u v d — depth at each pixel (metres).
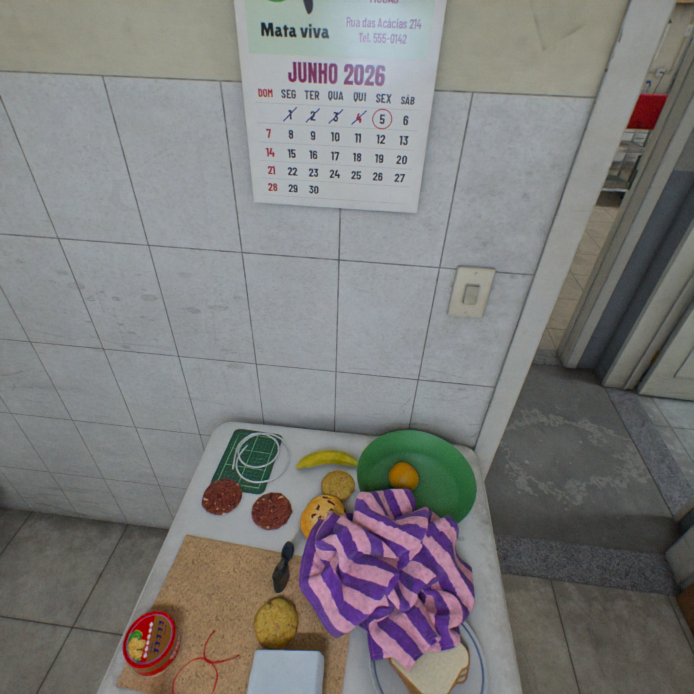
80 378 1.173
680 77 1.681
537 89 0.643
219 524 0.928
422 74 0.637
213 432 1.129
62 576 1.510
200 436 1.269
